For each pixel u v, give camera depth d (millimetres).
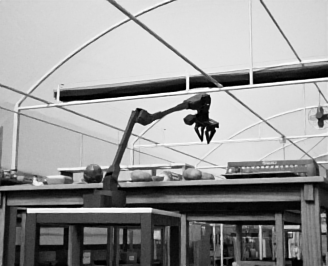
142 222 2073
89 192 2710
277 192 2362
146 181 2687
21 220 5562
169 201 2543
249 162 2762
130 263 7787
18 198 2864
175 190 2540
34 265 2157
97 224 2581
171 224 2361
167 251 8519
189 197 2509
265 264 4214
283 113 11532
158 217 2169
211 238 12315
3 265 2837
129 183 2591
